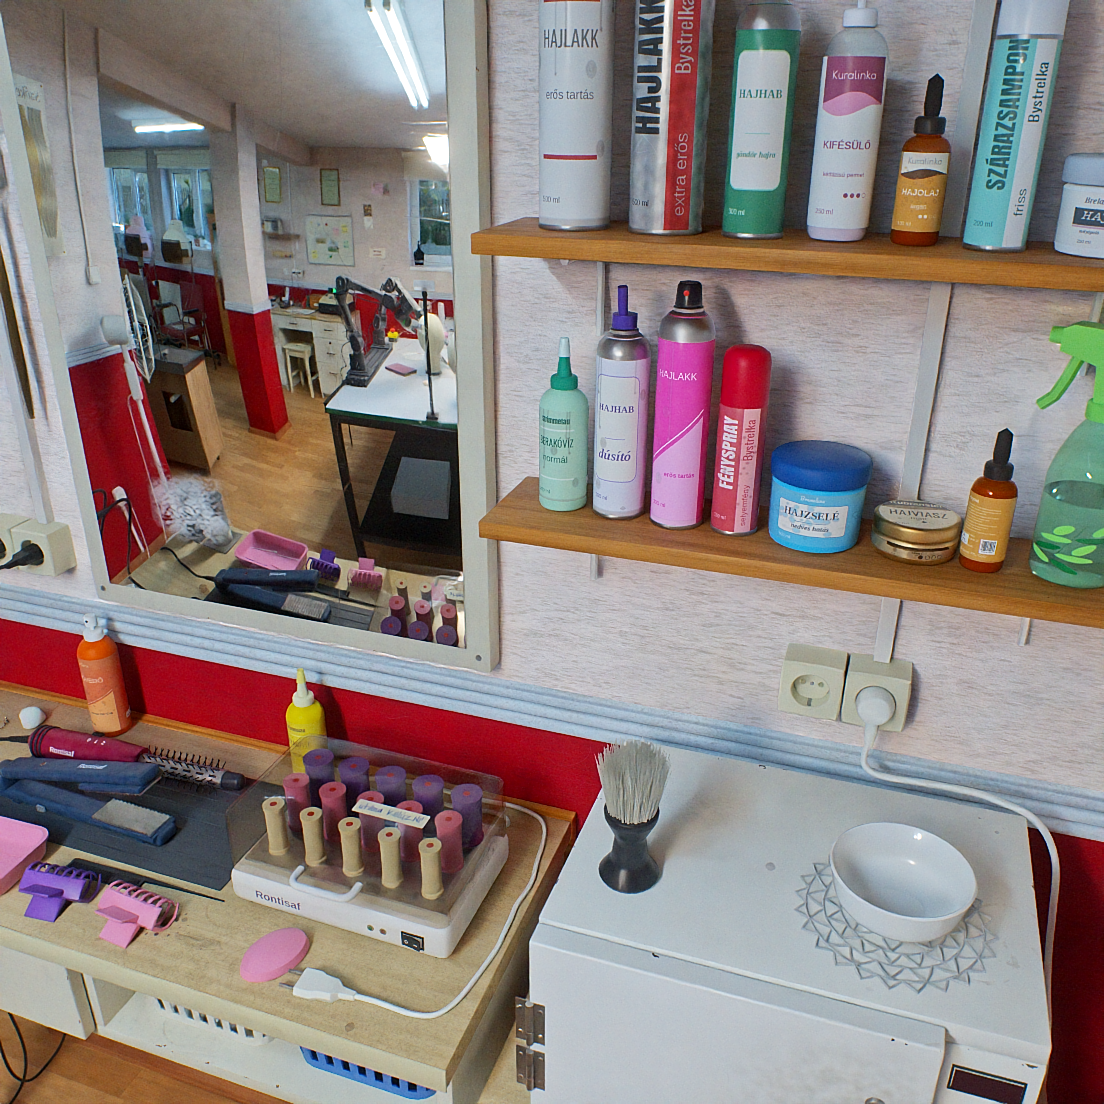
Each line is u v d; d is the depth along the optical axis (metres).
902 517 0.909
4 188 1.198
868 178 0.812
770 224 0.840
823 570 0.894
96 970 1.075
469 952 1.078
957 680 1.051
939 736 1.083
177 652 1.399
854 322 0.945
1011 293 0.891
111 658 1.387
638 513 0.999
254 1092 1.776
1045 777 1.062
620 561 1.127
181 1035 1.168
